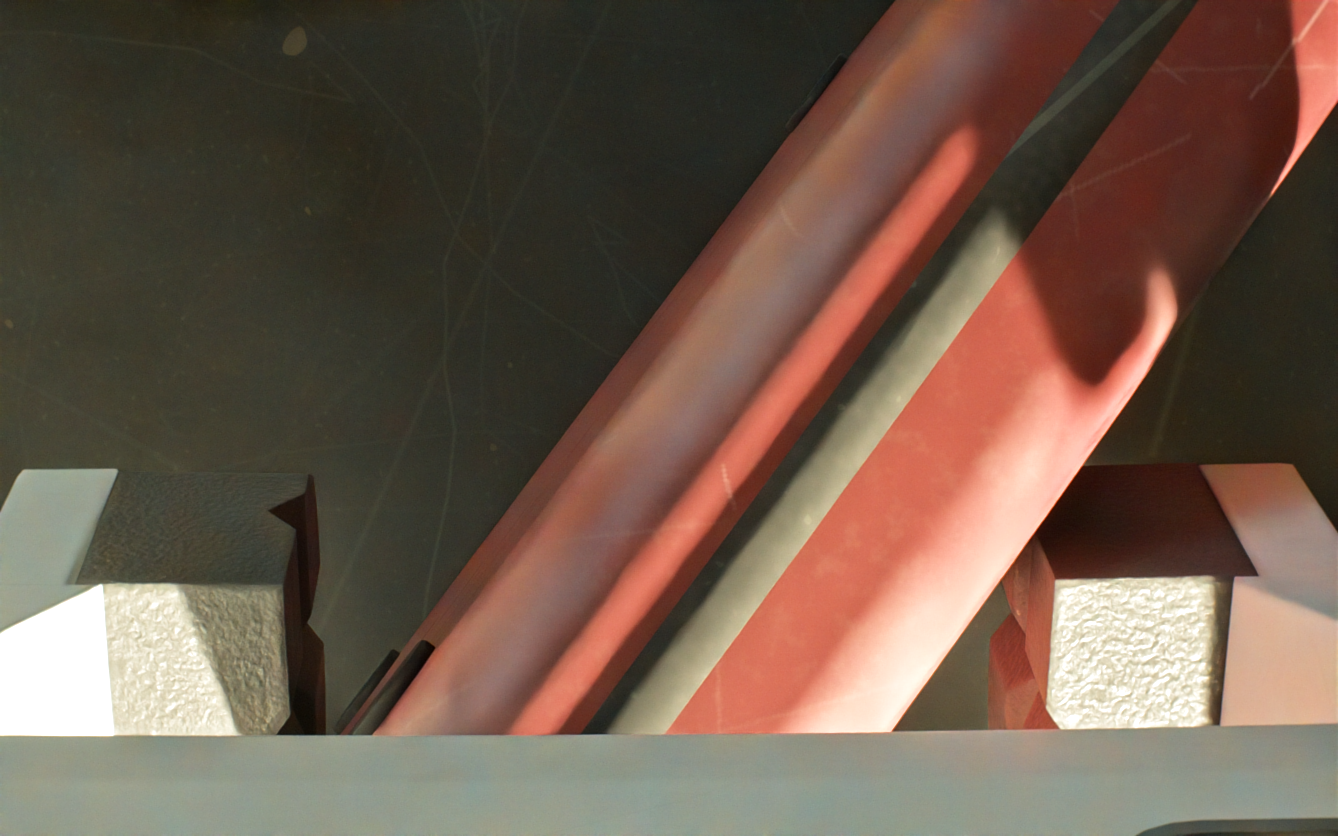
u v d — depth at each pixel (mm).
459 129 238
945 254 122
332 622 233
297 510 136
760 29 242
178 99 236
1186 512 134
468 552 235
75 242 234
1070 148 123
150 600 126
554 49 240
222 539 131
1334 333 245
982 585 124
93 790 88
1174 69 124
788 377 121
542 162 239
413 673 127
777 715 120
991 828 86
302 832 85
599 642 120
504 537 161
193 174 235
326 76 237
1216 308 244
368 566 234
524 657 120
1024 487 123
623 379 161
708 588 120
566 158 239
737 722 120
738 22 241
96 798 87
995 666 145
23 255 233
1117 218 124
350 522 234
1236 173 125
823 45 242
